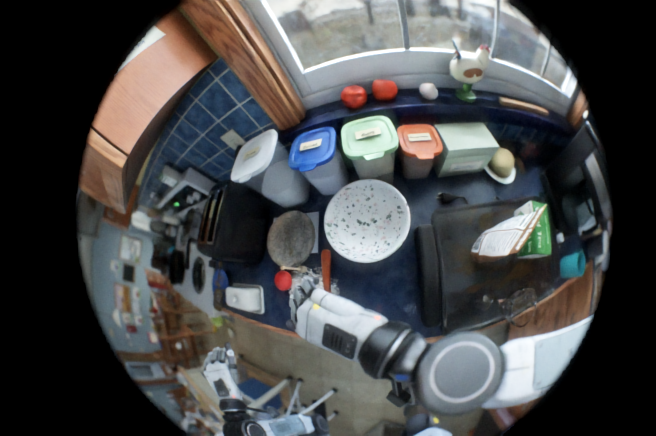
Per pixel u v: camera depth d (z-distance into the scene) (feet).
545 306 1.019
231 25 0.316
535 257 0.598
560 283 0.480
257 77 0.769
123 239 3.382
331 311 0.487
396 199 1.179
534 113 0.609
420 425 0.521
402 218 1.138
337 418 2.414
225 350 0.712
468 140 0.942
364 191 1.329
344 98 1.046
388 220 1.321
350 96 1.010
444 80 0.920
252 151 1.082
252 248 1.434
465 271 0.862
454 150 0.964
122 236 3.319
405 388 1.297
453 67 0.668
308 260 1.446
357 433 1.920
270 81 0.836
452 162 1.105
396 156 1.540
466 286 0.826
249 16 0.360
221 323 4.510
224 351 0.693
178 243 2.533
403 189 1.406
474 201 1.161
